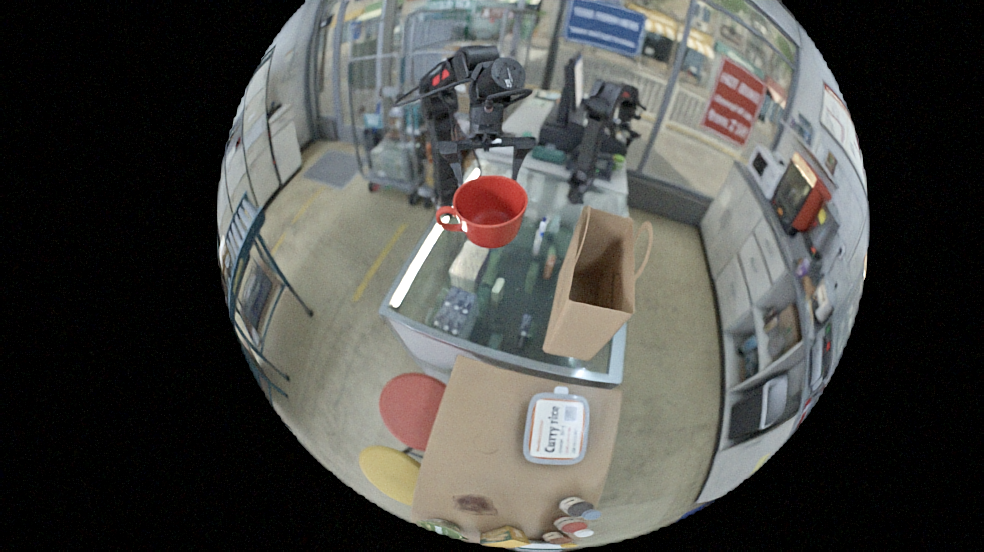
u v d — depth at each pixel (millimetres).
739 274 1588
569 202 1021
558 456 389
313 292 1354
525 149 447
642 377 1417
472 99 420
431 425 613
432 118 626
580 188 973
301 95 2005
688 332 1678
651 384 1382
